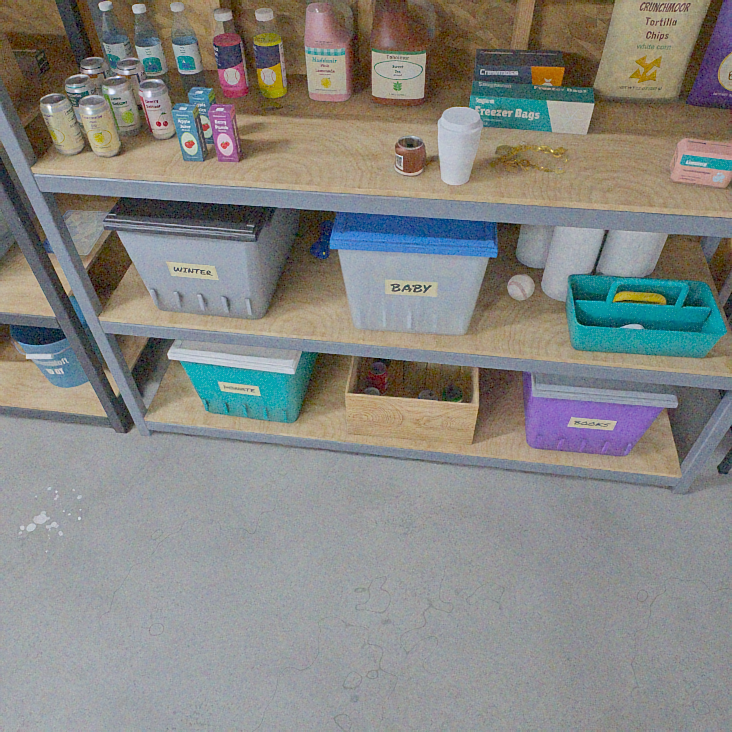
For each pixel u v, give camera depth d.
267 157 1.437
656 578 1.806
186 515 1.967
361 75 1.752
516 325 1.713
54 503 2.003
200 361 1.860
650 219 1.297
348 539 1.903
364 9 1.627
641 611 1.743
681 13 1.419
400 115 1.565
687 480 1.927
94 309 1.742
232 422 2.084
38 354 2.014
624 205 1.287
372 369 2.060
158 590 1.806
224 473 2.068
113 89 1.427
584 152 1.430
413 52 1.490
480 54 1.562
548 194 1.317
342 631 1.720
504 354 1.647
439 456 2.018
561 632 1.709
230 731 1.561
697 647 1.677
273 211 1.611
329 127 1.529
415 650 1.683
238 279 1.620
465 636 1.706
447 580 1.812
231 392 1.981
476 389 1.904
